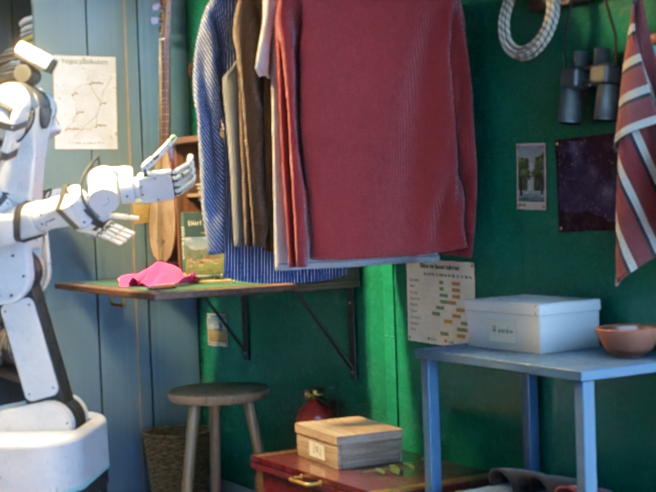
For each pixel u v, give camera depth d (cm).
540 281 318.1
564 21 306.5
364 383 387.2
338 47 311.8
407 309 366.6
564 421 313.1
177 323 474.7
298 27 309.4
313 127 308.5
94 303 460.3
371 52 316.3
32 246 383.7
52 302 453.3
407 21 321.1
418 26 323.0
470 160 329.2
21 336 380.5
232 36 346.8
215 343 468.1
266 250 331.6
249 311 446.1
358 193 314.6
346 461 336.3
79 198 353.5
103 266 461.7
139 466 468.5
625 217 278.7
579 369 261.2
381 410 380.2
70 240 456.1
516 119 322.9
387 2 318.5
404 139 322.4
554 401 315.9
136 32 466.4
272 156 327.5
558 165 310.3
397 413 372.6
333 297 399.6
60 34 453.6
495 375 334.6
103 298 461.8
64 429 376.4
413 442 367.1
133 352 467.1
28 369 380.7
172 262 424.1
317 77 308.7
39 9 450.1
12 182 379.1
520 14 319.7
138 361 468.0
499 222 330.4
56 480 363.3
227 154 344.9
